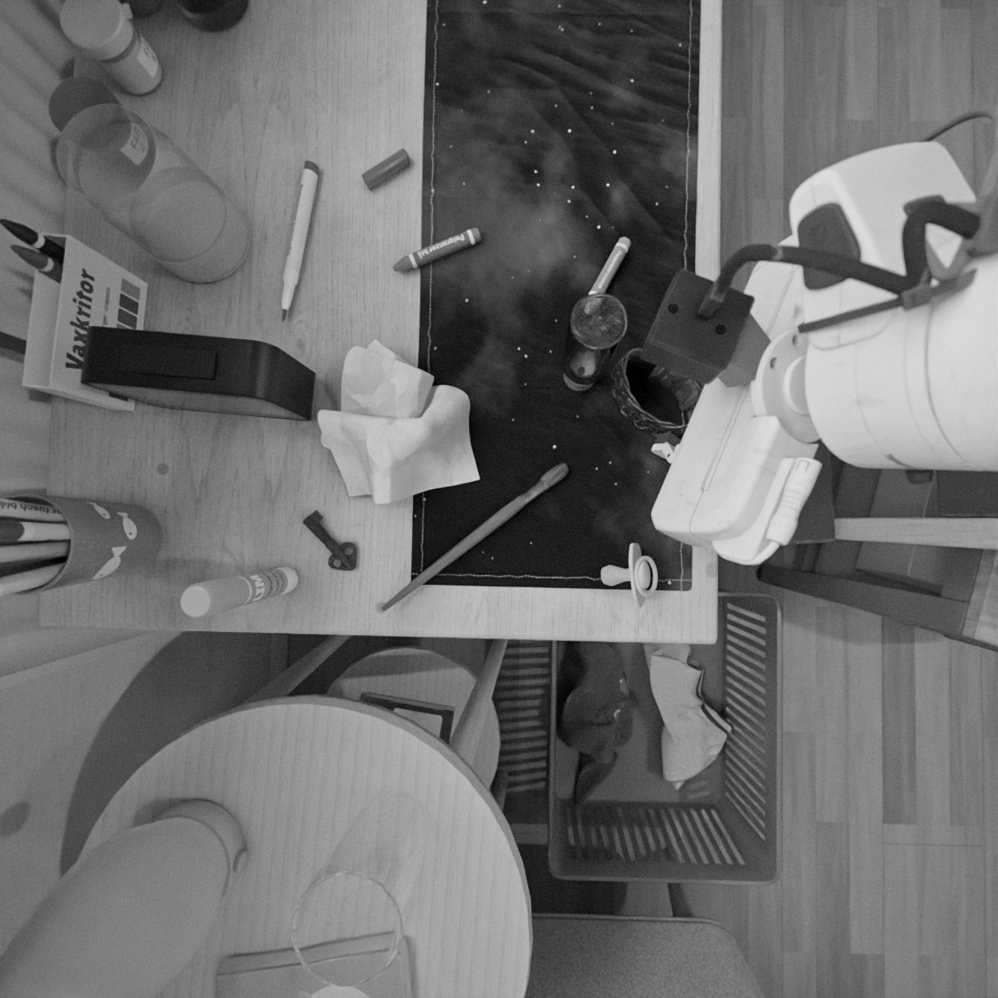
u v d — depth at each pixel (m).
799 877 0.844
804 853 0.846
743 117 0.902
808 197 0.170
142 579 0.352
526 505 0.352
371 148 0.365
